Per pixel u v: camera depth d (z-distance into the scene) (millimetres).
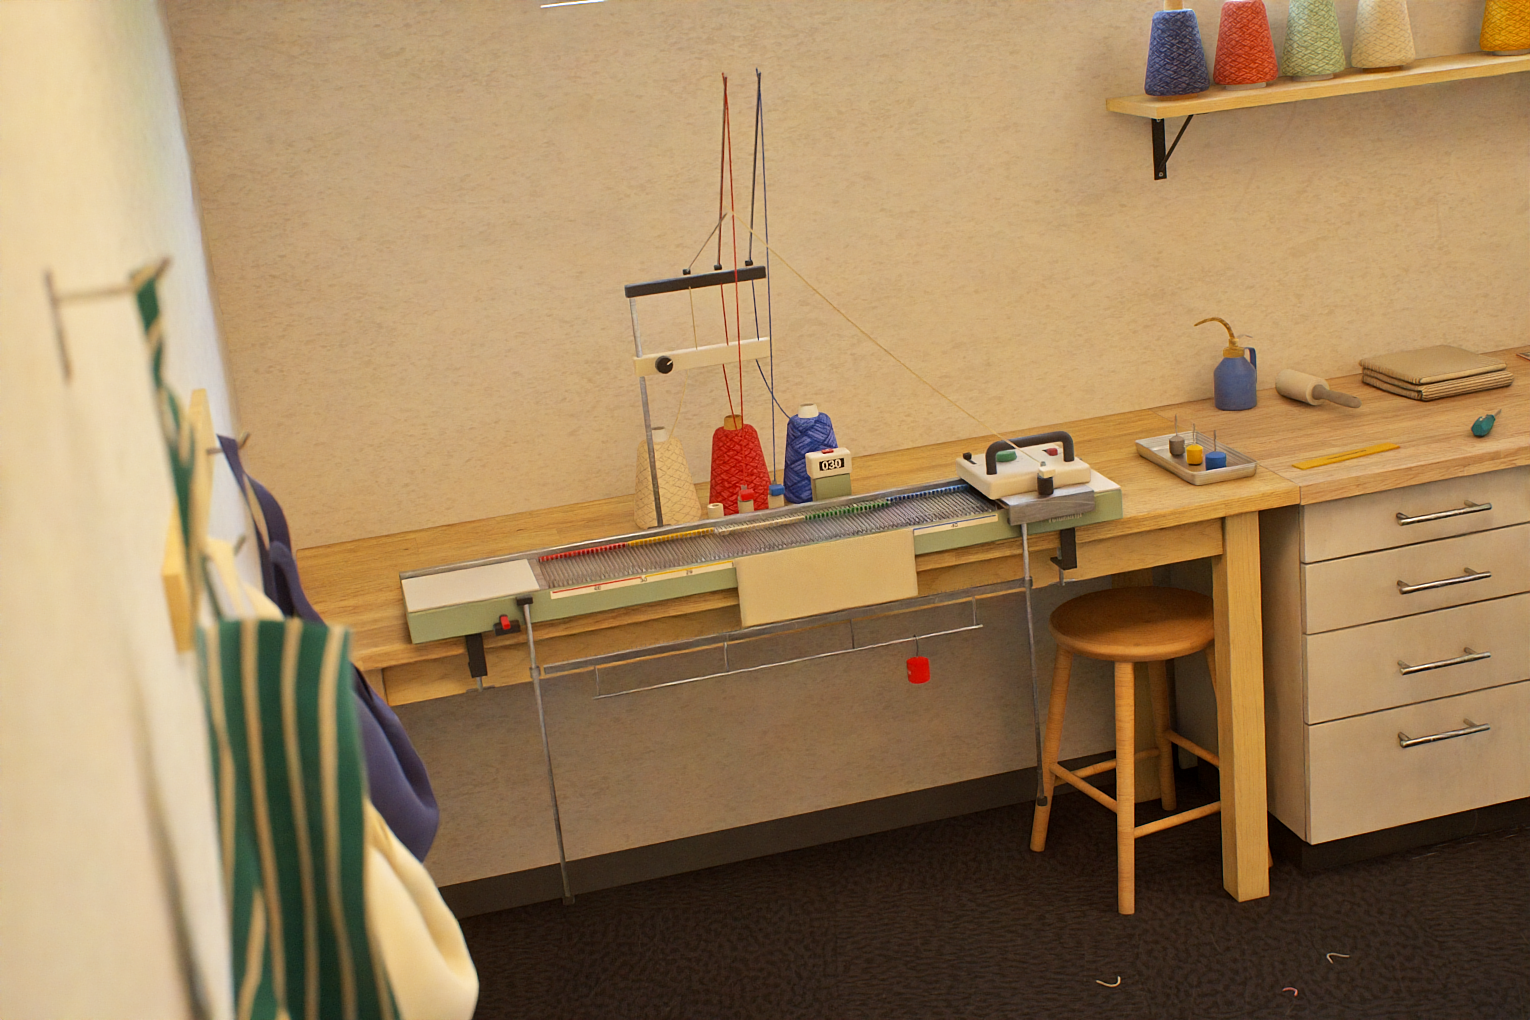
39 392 1102
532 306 3419
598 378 3481
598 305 3447
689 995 3334
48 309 1195
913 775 3842
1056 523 3080
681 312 3486
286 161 3255
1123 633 3416
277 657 1315
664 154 3406
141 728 1300
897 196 3528
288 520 3412
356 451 3410
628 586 2934
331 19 3214
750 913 3588
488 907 3690
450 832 3637
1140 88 3587
